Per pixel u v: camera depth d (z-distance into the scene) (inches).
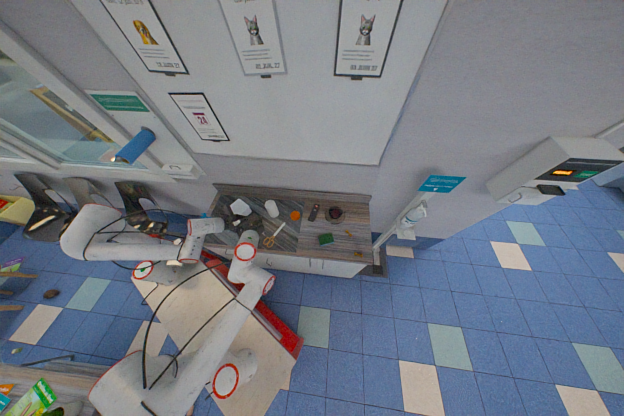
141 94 28.10
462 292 64.41
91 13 19.78
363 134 29.26
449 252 72.48
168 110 29.62
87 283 69.75
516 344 55.95
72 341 59.59
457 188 38.84
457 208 45.60
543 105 22.84
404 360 54.64
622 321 58.41
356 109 25.75
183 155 39.30
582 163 24.33
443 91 22.79
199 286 43.78
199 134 33.26
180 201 61.81
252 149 35.23
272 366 35.22
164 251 29.02
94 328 61.45
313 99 25.21
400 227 45.10
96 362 56.40
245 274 24.22
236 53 21.47
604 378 51.24
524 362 53.59
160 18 19.46
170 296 42.72
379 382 52.09
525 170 28.97
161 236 59.50
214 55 21.92
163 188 54.88
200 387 17.60
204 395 51.62
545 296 62.95
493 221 79.57
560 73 19.88
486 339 56.84
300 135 30.91
